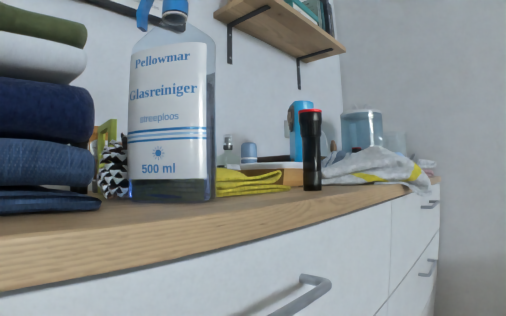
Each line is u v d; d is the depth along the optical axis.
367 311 0.422
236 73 0.923
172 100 0.271
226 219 0.200
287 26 0.919
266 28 0.933
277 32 0.963
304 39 1.017
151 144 0.273
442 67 1.169
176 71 0.271
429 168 0.946
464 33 1.093
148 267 0.162
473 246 1.070
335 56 1.499
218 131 0.856
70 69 0.203
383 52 1.362
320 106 1.331
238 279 0.213
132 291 0.150
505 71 0.989
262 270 0.234
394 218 0.534
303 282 0.271
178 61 0.272
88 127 0.216
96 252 0.132
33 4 0.481
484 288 1.024
